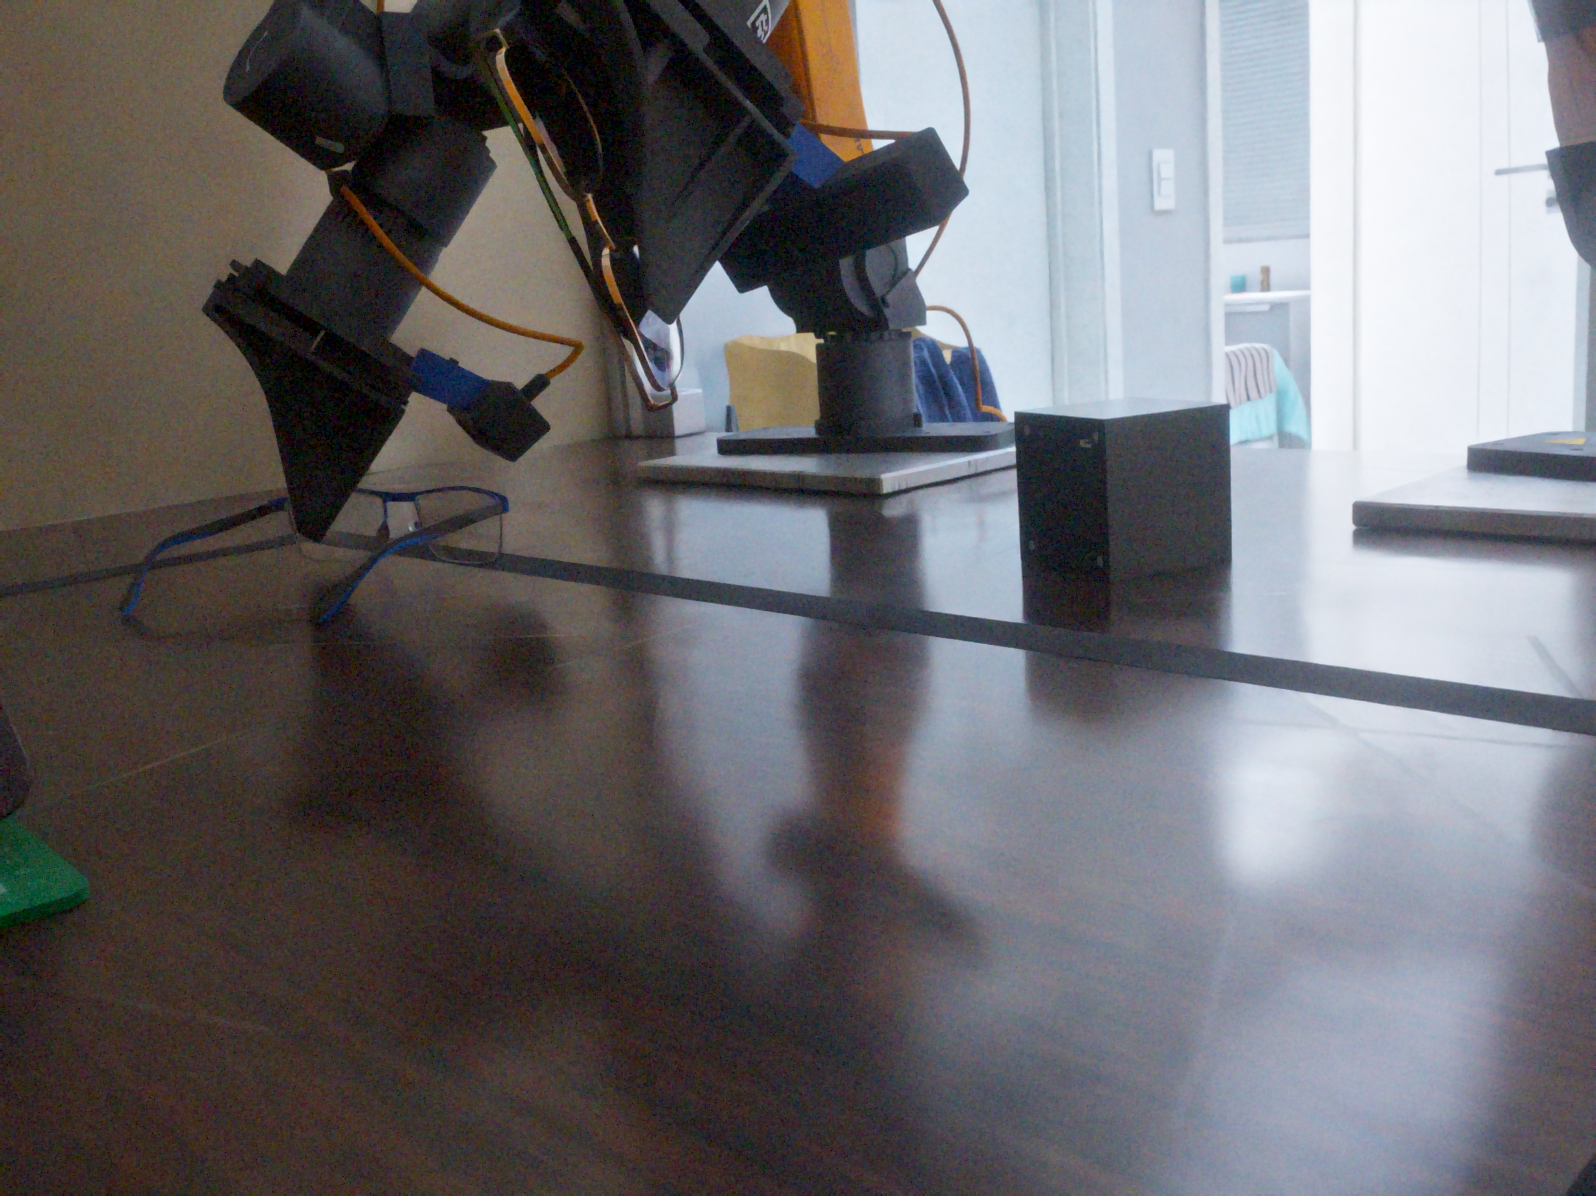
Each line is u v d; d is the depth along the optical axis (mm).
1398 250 3622
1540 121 3166
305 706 482
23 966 299
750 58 548
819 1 887
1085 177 3018
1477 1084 220
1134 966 264
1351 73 3717
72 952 304
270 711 479
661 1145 220
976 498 807
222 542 855
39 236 977
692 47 531
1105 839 322
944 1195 203
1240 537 644
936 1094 228
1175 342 3245
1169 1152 209
